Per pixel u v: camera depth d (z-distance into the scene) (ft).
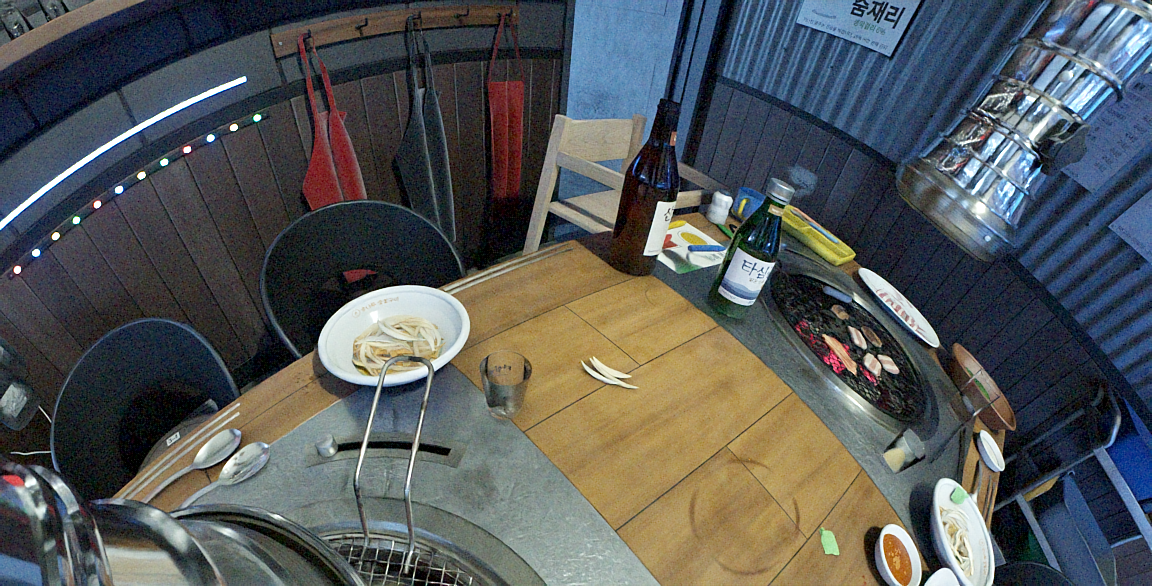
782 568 1.173
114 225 2.005
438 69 2.212
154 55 0.963
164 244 2.515
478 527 1.217
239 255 3.144
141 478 1.357
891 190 2.273
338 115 2.226
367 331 1.427
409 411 1.379
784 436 1.323
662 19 2.248
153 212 2.170
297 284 2.460
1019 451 2.539
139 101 1.211
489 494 1.273
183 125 1.629
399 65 2.034
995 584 2.169
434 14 1.561
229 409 1.423
